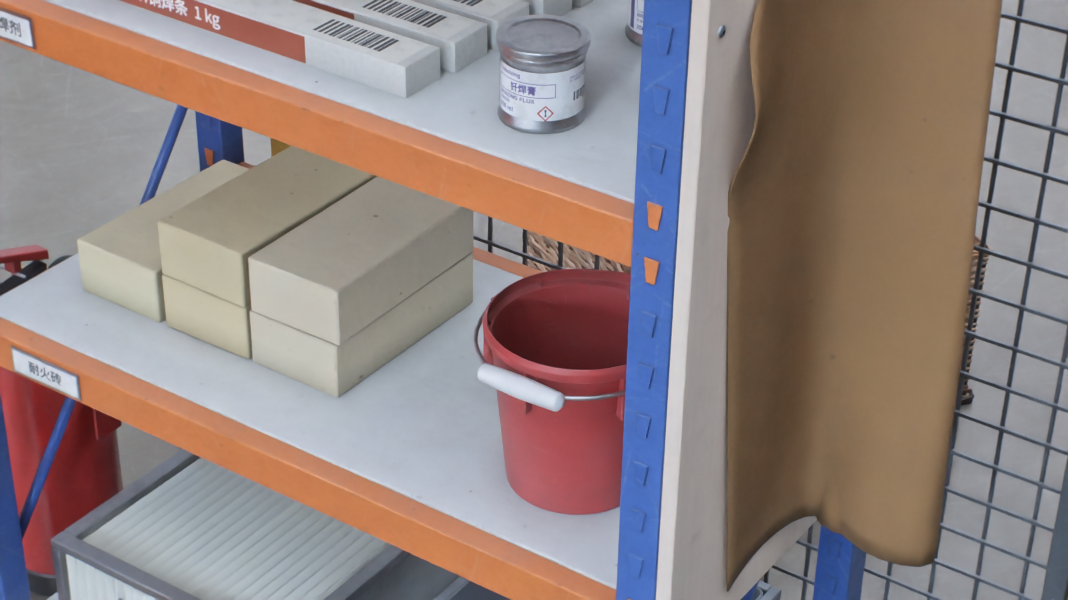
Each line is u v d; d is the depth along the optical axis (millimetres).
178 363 2169
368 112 1788
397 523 1973
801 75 1658
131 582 2357
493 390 2136
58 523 2626
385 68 1803
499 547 1924
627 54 1887
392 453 2042
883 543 1896
